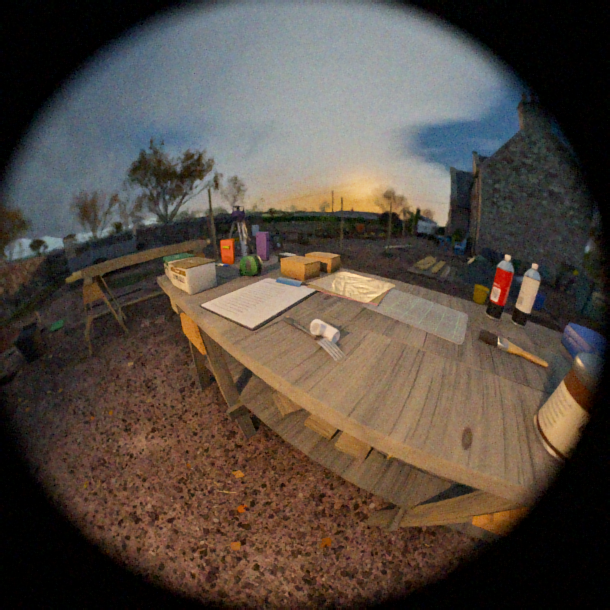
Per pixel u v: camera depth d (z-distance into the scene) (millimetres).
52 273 4138
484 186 5926
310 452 580
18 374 645
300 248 6401
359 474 476
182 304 581
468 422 172
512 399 171
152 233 7606
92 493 314
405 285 716
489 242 6753
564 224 3161
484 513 119
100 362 1182
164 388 1106
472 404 197
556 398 91
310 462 734
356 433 223
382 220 14662
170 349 1520
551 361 200
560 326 1347
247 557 293
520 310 359
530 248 4997
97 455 499
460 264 5504
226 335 410
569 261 3350
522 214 4850
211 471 647
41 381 727
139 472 523
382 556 264
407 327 429
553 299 2489
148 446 681
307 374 308
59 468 316
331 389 276
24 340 777
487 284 3000
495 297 412
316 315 496
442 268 4295
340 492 572
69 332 1499
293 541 369
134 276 3926
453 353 319
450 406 208
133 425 771
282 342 392
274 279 757
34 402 539
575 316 1509
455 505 195
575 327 188
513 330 355
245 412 849
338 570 245
